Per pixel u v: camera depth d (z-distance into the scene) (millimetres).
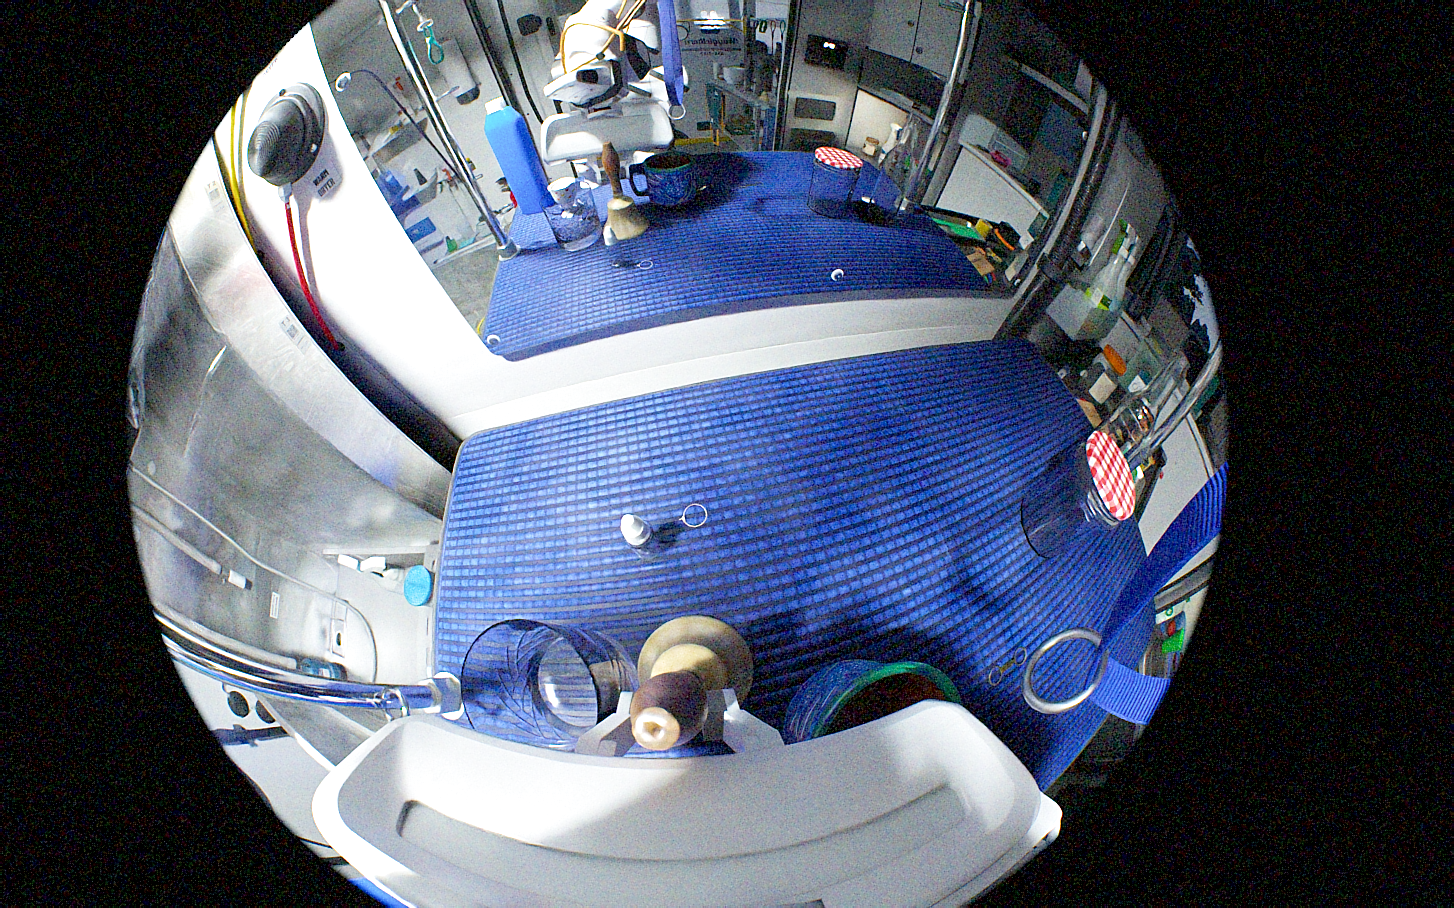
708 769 60
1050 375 285
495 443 329
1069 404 249
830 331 364
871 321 354
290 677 51
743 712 94
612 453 303
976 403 281
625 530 195
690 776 57
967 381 299
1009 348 324
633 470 291
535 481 296
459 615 221
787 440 289
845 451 272
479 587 238
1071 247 166
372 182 116
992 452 244
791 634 195
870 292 310
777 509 253
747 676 176
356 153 90
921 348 337
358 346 233
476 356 301
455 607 226
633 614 218
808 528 240
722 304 299
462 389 339
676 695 74
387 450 267
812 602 205
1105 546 135
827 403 307
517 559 250
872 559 216
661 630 202
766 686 176
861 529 230
